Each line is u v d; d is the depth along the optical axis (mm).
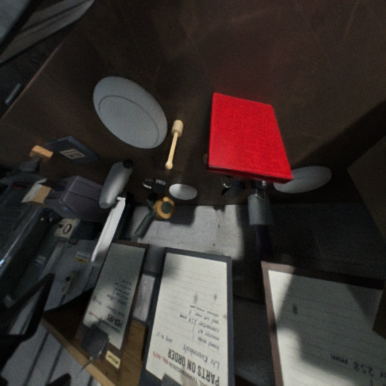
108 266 463
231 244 580
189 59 149
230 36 129
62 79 185
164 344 293
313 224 492
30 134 308
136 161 367
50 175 547
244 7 113
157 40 138
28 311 944
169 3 115
